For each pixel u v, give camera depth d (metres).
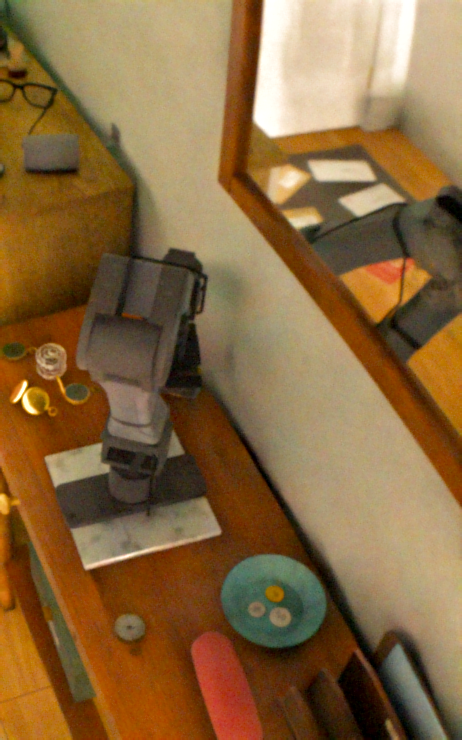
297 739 1.106
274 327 1.191
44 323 1.523
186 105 1.204
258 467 1.386
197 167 1.246
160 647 1.198
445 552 0.951
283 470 1.303
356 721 1.104
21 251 1.488
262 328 1.227
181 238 1.388
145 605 1.233
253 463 1.347
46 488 1.344
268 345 1.226
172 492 1.302
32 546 1.869
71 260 1.535
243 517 1.297
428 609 1.018
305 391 1.165
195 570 1.256
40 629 1.904
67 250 1.515
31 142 1.423
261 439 1.344
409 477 0.983
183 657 1.189
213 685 1.110
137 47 1.279
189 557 1.268
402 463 0.989
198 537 1.274
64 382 1.451
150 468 1.242
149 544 1.271
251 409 1.346
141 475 1.249
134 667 1.186
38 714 2.035
